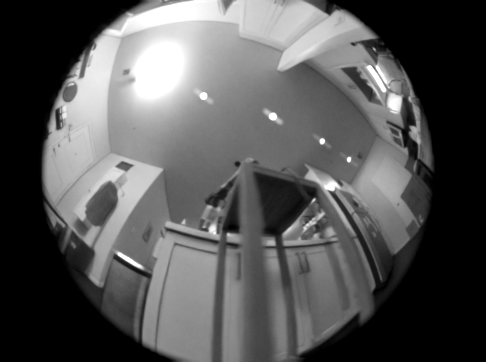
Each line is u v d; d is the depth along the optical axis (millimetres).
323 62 912
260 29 738
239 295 356
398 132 608
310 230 1183
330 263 555
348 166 2372
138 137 1997
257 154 2275
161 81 1435
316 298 333
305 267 526
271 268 511
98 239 700
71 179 746
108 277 186
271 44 1076
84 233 558
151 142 2088
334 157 2251
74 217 532
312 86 1488
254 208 223
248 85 1589
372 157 1922
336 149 2137
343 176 2555
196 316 223
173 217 3484
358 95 1047
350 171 2459
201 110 1814
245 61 1349
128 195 1547
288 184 371
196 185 2701
